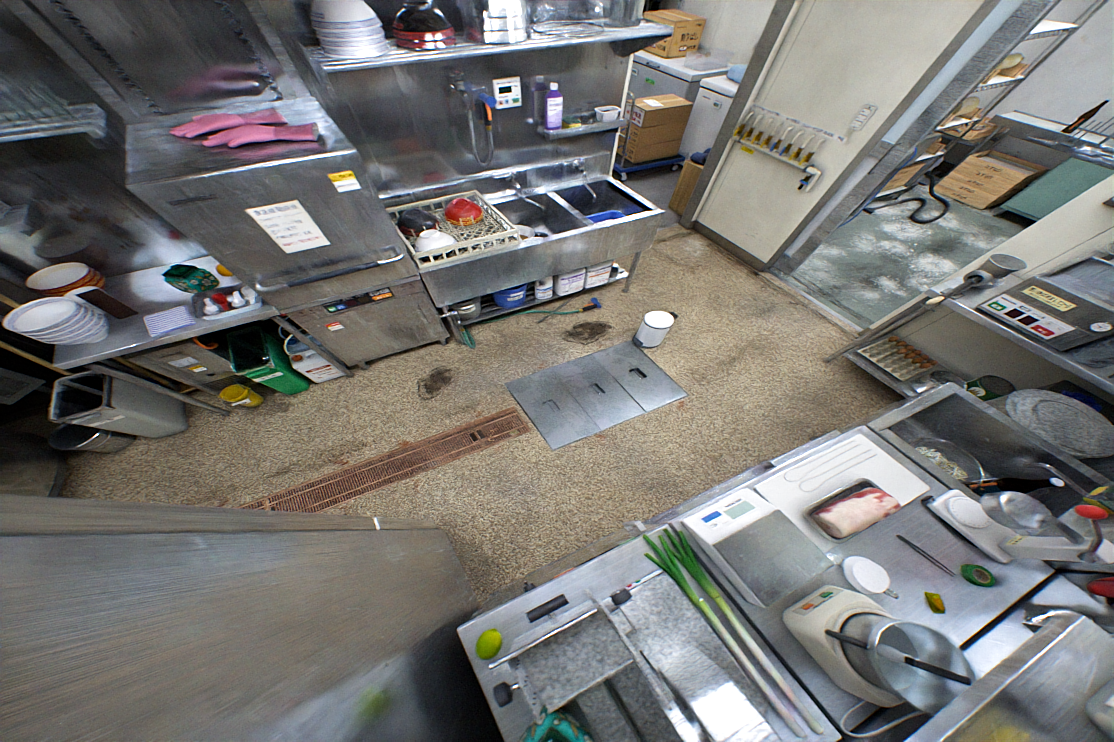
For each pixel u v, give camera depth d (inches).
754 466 72.33
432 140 66.65
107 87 44.69
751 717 24.08
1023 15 55.67
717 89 121.92
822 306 103.72
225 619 17.46
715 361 91.68
